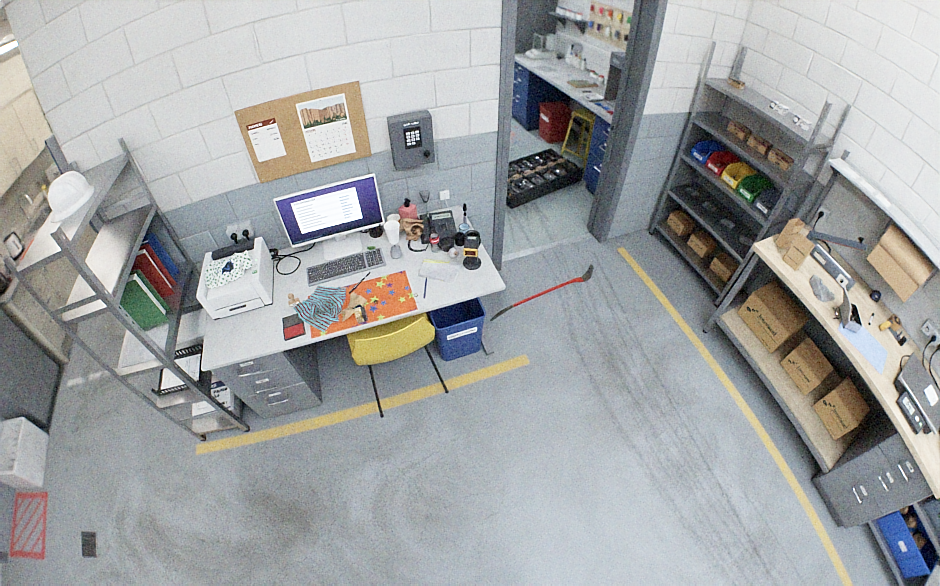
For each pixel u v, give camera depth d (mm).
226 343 1623
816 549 1334
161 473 1724
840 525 1368
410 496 1822
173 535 1468
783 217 2138
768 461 1818
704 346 2458
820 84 1668
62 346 2155
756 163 2035
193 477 1752
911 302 1341
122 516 1449
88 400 1963
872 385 1218
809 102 1800
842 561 1211
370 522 1709
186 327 1928
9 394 1336
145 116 1274
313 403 2107
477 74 1812
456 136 2038
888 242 1349
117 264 1224
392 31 1512
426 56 1655
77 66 932
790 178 1814
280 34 1330
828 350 2063
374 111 1764
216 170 1626
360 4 1372
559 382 2311
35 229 2213
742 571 1379
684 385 2254
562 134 4424
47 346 1950
